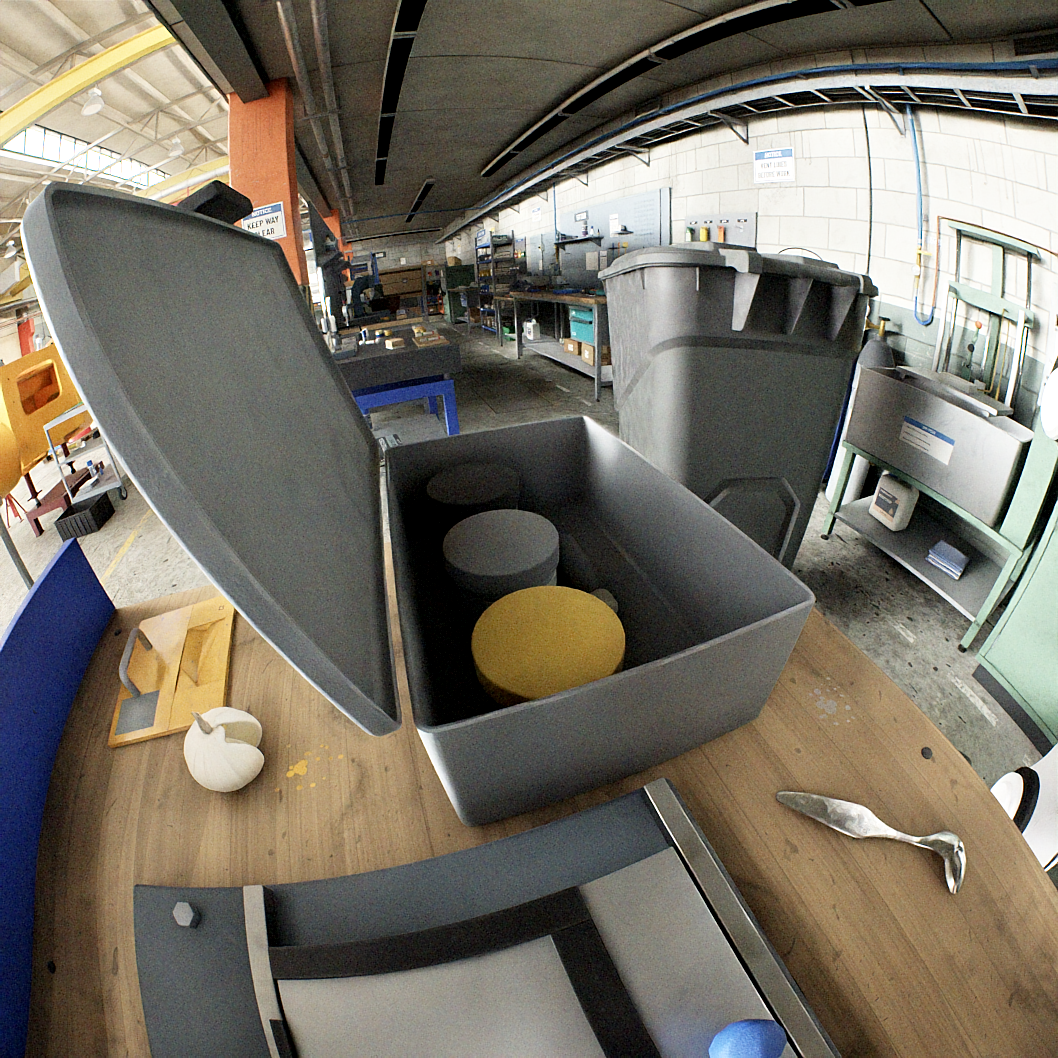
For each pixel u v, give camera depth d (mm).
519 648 215
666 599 348
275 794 222
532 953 130
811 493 1090
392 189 5585
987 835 135
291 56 1109
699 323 839
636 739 204
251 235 195
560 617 232
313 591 148
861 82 827
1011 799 268
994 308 986
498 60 1840
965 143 669
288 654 112
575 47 1656
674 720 206
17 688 181
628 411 1293
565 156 3989
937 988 69
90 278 60
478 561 277
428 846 202
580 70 2024
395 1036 94
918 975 85
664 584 348
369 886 162
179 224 112
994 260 905
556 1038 97
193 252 126
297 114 2095
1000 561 1352
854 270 1743
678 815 178
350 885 162
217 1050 64
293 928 139
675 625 327
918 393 1210
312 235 2488
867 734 228
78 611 298
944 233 1120
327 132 2675
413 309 10519
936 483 1230
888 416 1374
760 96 1418
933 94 615
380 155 3448
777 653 208
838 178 1530
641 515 362
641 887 151
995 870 111
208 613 355
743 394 939
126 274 78
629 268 916
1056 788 195
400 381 1869
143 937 105
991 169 631
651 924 136
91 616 319
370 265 3264
